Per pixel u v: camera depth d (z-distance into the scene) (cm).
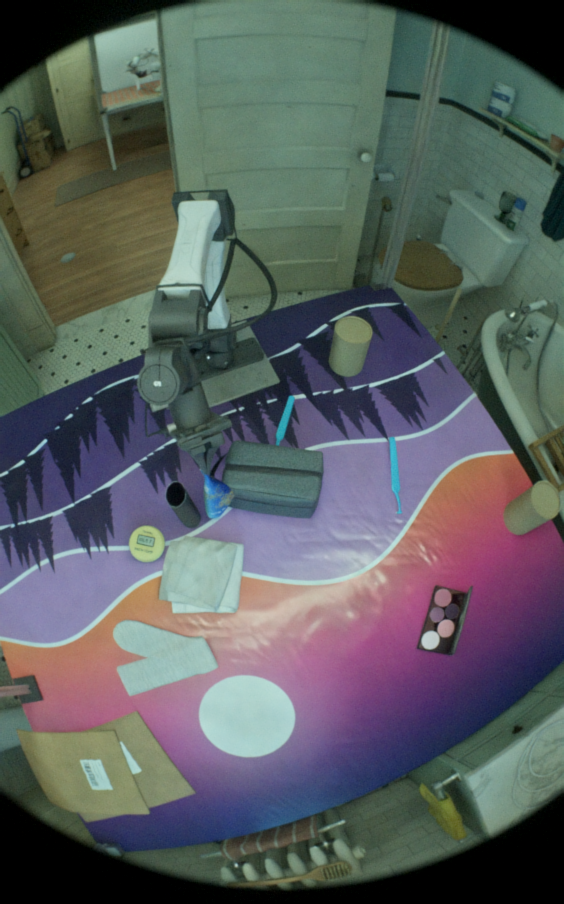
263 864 66.2
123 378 94.6
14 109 294.5
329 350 99.3
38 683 61.1
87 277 238.2
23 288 167.9
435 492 83.0
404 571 75.4
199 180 152.9
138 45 259.6
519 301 184.8
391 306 107.4
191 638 67.9
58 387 197.1
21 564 72.8
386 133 164.9
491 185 162.3
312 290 228.6
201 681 65.0
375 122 132.1
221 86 110.5
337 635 69.8
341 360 91.1
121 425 88.7
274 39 92.3
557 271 150.1
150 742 57.8
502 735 66.7
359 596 73.2
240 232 185.6
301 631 70.1
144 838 45.7
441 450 87.6
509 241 152.3
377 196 205.9
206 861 80.4
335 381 95.1
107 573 73.6
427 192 211.7
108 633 68.0
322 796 53.7
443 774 72.6
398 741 59.2
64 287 234.6
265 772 56.4
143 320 218.1
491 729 73.8
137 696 62.6
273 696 64.1
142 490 81.9
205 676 65.5
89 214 279.6
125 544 76.6
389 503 81.9
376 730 60.6
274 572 75.2
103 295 229.0
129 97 273.0
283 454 74.4
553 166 117.0
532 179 134.7
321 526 79.5
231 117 126.3
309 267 212.1
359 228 189.8
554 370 159.4
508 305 194.5
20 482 81.4
